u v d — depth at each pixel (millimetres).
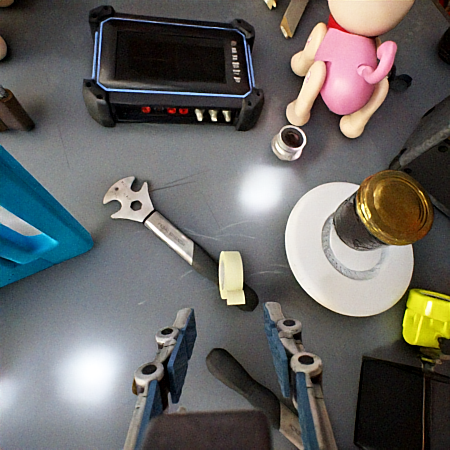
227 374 322
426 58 586
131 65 413
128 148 424
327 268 370
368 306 364
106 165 411
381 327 399
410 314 391
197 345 357
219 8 541
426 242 453
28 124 395
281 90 502
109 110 399
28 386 318
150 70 415
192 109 433
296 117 460
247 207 424
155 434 68
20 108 371
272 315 201
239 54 449
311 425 111
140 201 394
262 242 411
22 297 343
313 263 370
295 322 188
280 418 326
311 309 392
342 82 389
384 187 318
